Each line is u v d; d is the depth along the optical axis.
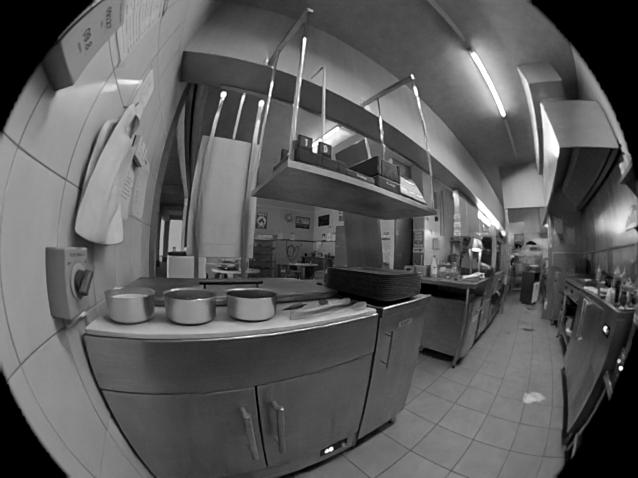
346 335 0.626
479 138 2.239
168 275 1.504
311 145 0.553
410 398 1.191
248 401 0.457
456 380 1.286
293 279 1.198
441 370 1.506
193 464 0.334
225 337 0.439
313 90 1.127
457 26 0.626
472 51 0.798
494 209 4.022
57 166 0.138
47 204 0.132
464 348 1.493
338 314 0.645
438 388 1.241
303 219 8.721
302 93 1.161
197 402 0.383
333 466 0.648
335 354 0.605
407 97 1.660
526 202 2.415
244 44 0.784
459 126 2.141
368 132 1.626
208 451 0.373
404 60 1.297
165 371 0.349
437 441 0.693
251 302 0.517
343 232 7.119
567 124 0.437
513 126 1.582
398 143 1.739
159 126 0.805
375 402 0.774
